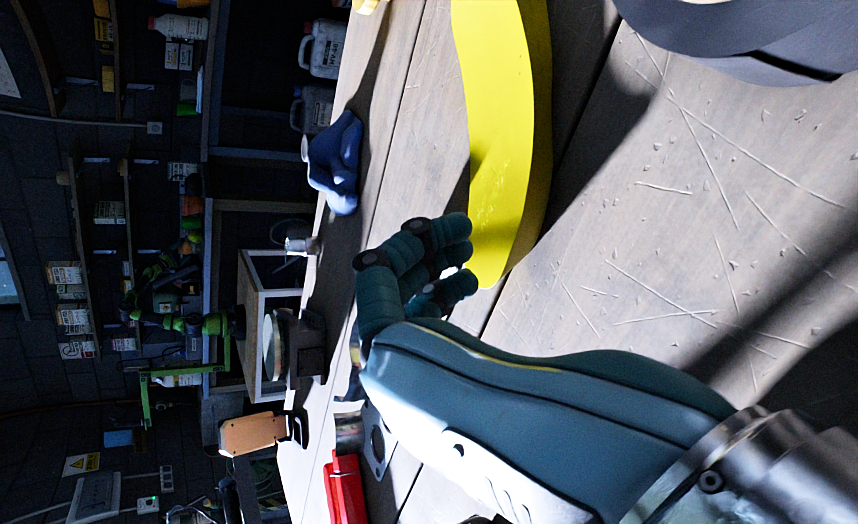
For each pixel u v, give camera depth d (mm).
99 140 2461
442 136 377
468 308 349
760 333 171
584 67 246
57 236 2661
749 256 174
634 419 82
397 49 448
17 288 2730
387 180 475
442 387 107
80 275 2635
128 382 3513
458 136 356
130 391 3573
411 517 442
